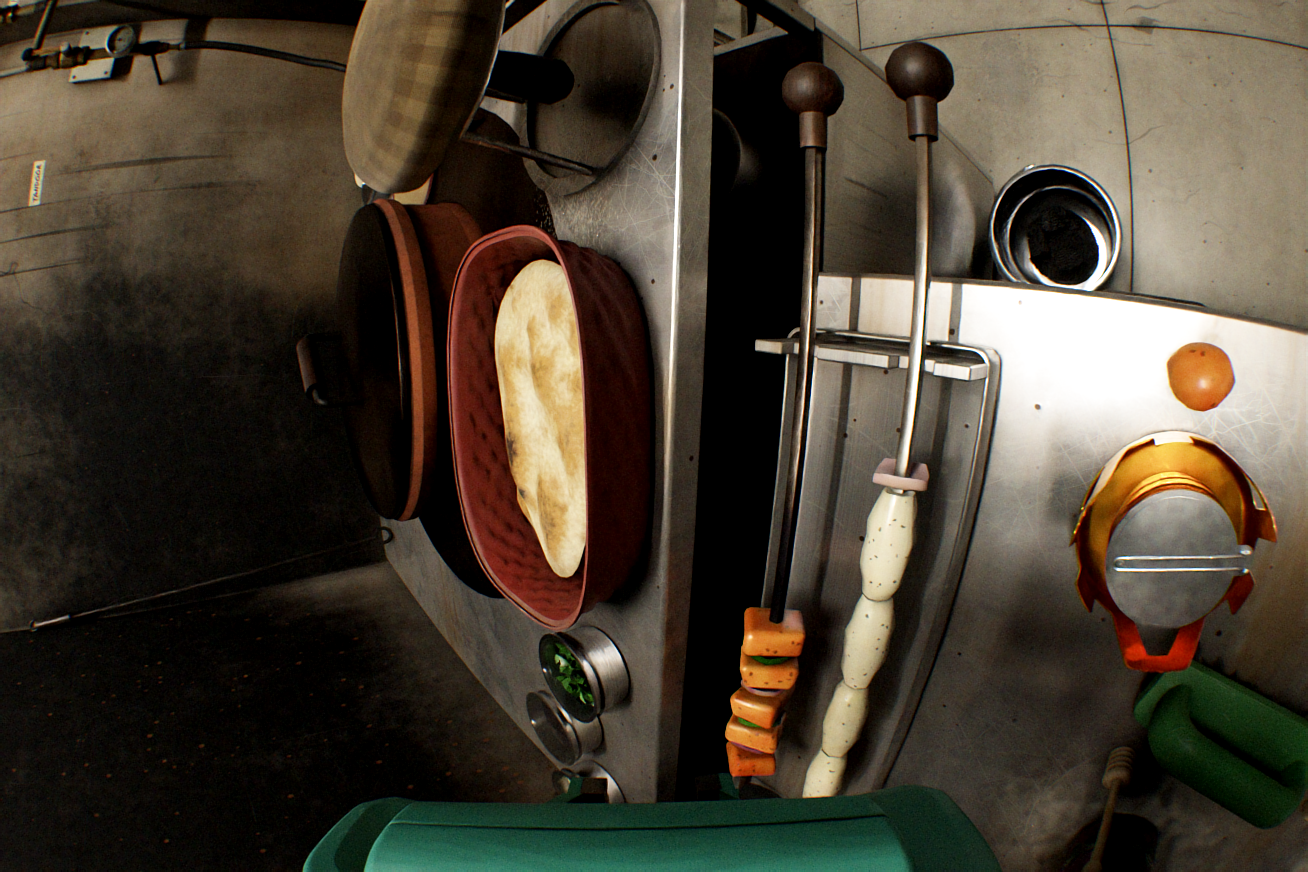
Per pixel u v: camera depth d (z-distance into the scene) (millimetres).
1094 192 602
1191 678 158
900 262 551
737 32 974
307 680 673
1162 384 198
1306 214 395
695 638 609
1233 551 138
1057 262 700
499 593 587
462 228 508
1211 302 598
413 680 728
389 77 216
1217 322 169
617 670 401
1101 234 726
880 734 344
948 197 641
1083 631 236
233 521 850
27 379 500
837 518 362
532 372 385
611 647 412
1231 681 141
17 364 478
